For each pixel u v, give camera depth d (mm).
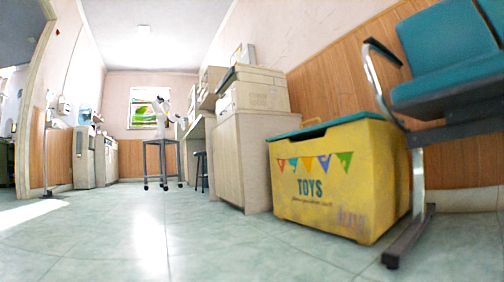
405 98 285
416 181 404
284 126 1202
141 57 3500
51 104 1520
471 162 336
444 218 388
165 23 2631
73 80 2073
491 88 114
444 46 342
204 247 604
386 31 642
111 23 2249
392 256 283
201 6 2384
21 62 2080
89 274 319
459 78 164
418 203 389
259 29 1803
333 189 576
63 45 1538
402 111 329
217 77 2563
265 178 1094
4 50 1348
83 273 313
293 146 774
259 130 1121
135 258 477
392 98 319
